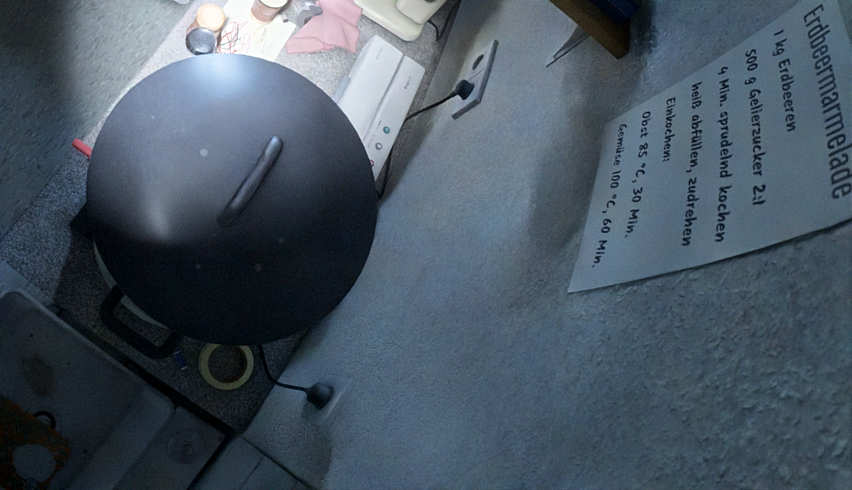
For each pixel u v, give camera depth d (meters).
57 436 1.102
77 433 1.110
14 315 1.157
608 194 0.365
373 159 0.986
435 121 0.975
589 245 0.357
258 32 1.185
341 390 0.623
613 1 0.425
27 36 2.177
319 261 0.535
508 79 0.735
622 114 0.397
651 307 0.246
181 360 0.884
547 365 0.323
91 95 2.073
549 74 0.604
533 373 0.333
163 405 0.930
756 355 0.133
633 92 0.394
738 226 0.193
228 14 1.203
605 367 0.258
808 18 0.168
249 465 0.716
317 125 0.601
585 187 0.409
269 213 0.547
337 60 1.161
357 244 0.553
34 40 2.170
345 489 0.468
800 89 0.166
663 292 0.241
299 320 0.522
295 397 0.763
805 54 0.167
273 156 0.529
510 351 0.382
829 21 0.145
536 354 0.345
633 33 0.433
